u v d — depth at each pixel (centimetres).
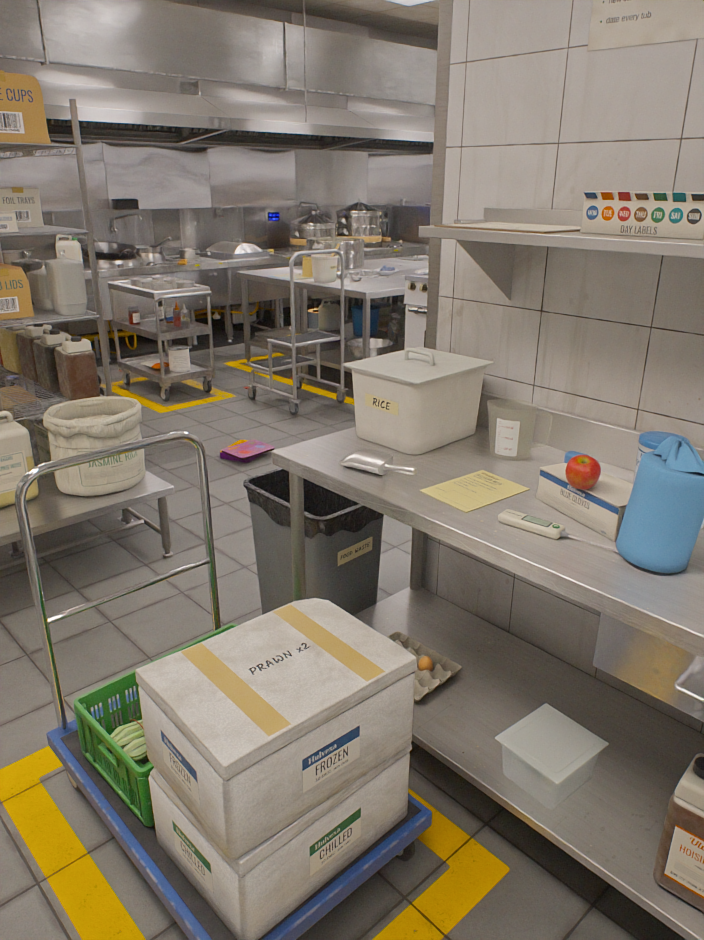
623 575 130.3
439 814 184.9
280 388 565.2
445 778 196.1
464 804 187.9
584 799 161.4
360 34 835.6
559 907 161.3
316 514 262.7
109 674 236.5
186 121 621.1
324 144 830.6
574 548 139.8
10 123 270.1
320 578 223.5
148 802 156.6
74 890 164.5
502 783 165.5
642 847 149.8
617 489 147.8
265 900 134.5
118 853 173.6
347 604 234.6
